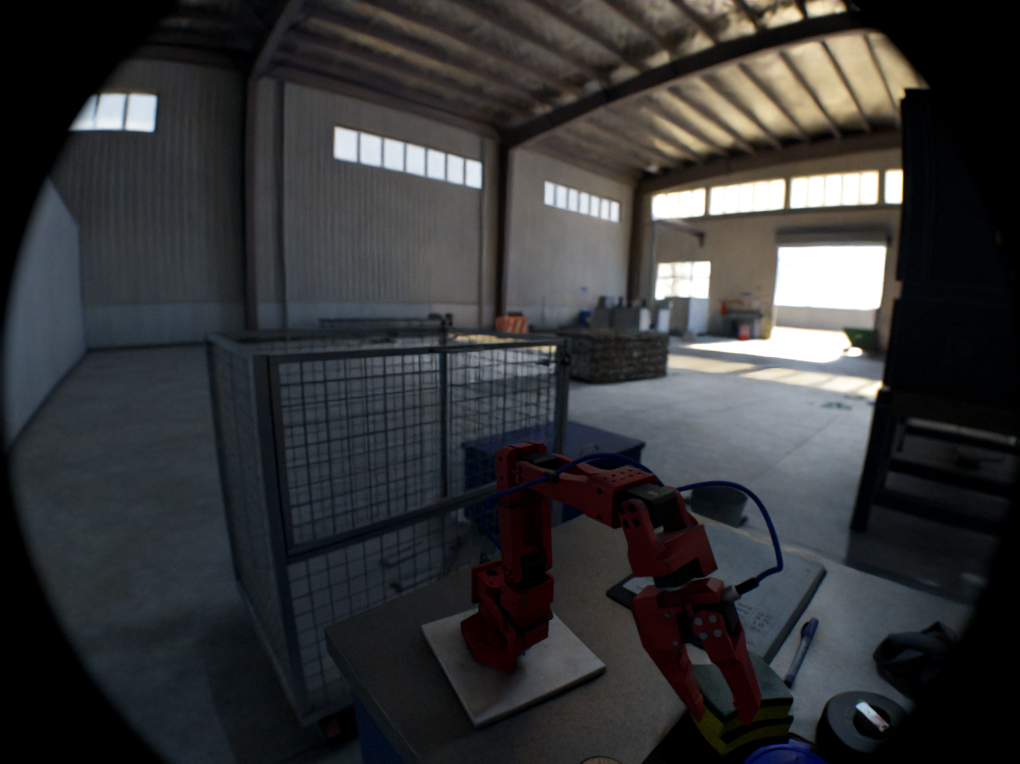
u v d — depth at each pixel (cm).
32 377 444.4
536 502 47.3
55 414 439.5
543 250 2015.9
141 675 129.9
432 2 978.7
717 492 245.9
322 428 436.5
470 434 430.6
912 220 210.7
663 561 29.6
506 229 1788.0
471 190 1706.6
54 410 455.8
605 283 2356.8
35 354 468.7
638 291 2490.5
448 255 1686.1
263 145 1200.7
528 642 47.2
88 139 899.3
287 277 1303.7
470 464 228.4
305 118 1261.0
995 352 187.4
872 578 65.1
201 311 1172.6
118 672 127.9
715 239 2135.5
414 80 1361.0
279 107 1206.9
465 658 49.7
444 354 211.8
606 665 50.1
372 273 1497.3
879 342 1478.2
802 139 1739.8
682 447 407.7
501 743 39.8
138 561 196.5
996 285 182.7
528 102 1533.9
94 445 351.9
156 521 236.6
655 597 31.0
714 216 2123.4
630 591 63.9
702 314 2076.5
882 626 53.7
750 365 1040.9
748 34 1022.0
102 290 1002.3
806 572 67.5
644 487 33.9
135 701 117.8
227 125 1126.6
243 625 163.5
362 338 1356.9
